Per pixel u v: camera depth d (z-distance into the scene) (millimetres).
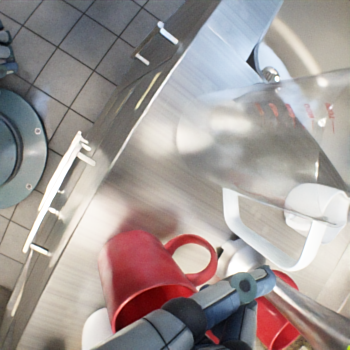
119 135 301
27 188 917
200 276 194
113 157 242
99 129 572
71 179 540
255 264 276
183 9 560
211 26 241
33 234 324
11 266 988
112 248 226
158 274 176
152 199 255
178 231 275
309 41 512
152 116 238
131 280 173
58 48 901
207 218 287
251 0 253
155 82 270
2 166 790
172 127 248
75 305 245
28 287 360
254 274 113
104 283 197
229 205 237
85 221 233
